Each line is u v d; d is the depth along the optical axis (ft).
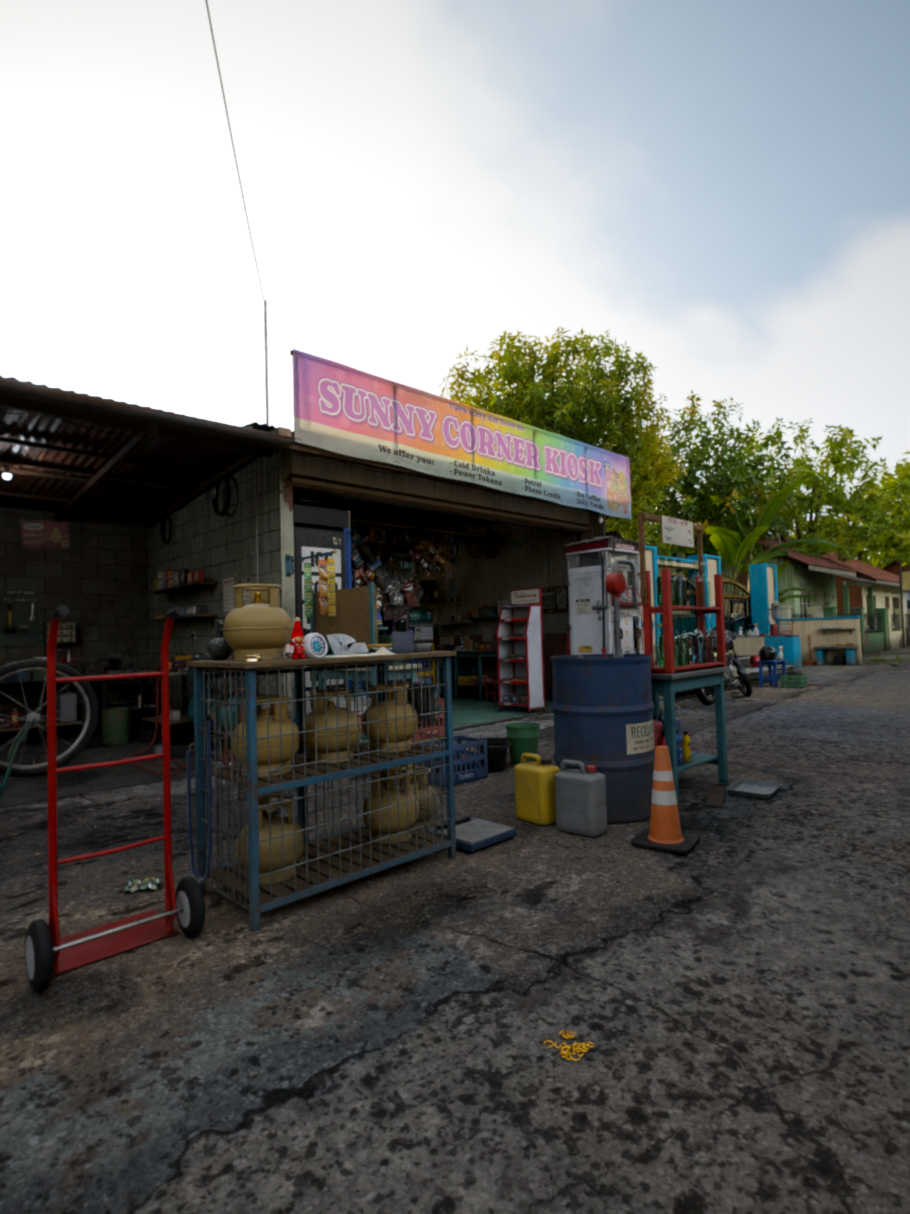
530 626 26.302
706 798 12.073
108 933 6.670
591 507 25.856
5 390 12.228
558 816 10.694
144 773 16.438
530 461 23.217
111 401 13.319
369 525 26.888
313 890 7.884
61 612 6.275
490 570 33.551
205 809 8.374
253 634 7.948
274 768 8.108
